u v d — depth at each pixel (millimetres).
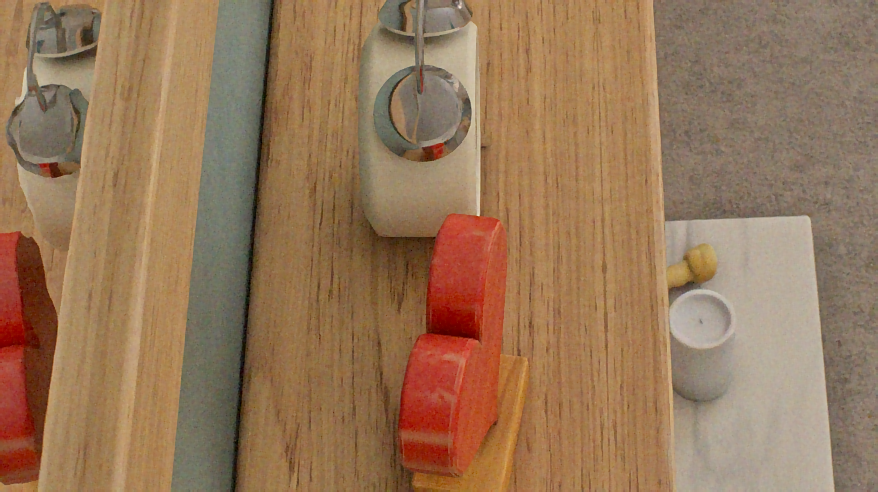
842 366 2045
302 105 981
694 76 2262
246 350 912
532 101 967
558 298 907
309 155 964
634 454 861
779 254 2073
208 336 844
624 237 921
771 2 2307
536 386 884
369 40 862
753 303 2045
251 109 960
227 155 899
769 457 1951
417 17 809
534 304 907
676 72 2268
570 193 937
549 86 971
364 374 897
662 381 879
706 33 2293
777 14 2297
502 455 848
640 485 853
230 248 898
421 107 818
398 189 847
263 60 997
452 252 789
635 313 899
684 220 2111
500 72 979
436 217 859
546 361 890
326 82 987
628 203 930
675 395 1999
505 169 948
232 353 893
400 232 873
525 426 874
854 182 2163
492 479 843
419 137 820
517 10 998
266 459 879
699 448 1965
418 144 820
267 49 1009
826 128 2205
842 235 2129
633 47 978
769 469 1944
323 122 974
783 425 1968
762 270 2065
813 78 2243
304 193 953
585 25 989
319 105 980
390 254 929
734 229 2095
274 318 918
